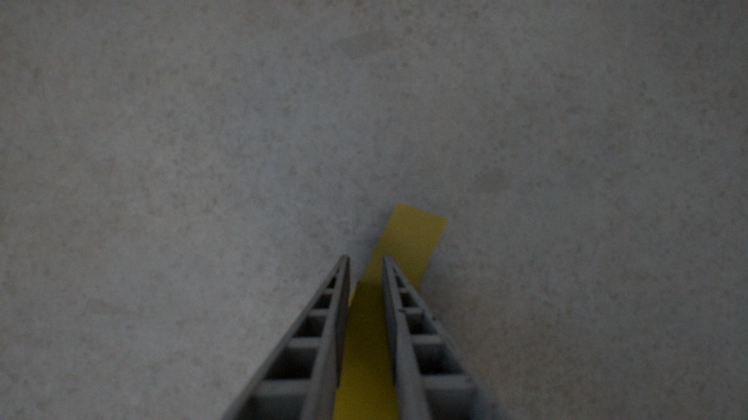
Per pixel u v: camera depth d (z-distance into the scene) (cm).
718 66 18.0
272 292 16.6
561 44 17.8
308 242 16.8
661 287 17.2
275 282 16.6
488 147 17.3
